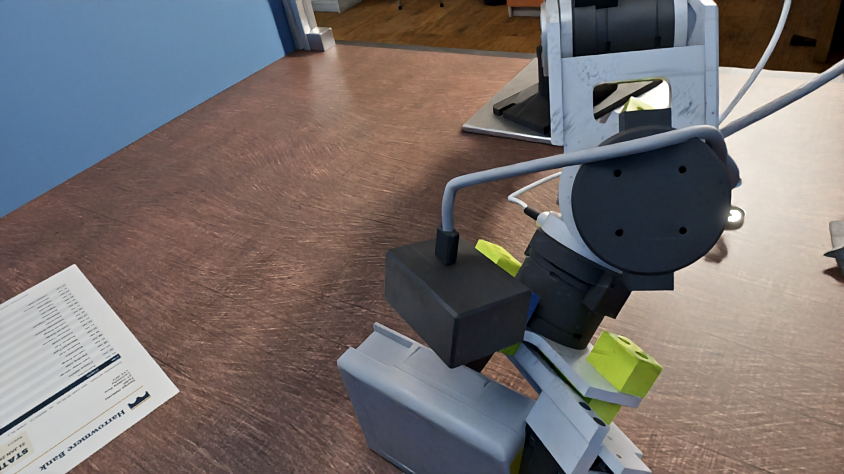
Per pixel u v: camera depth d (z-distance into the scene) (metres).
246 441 0.465
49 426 0.510
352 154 0.816
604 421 0.309
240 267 0.649
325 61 1.133
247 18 1.105
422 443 0.370
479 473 0.341
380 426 0.400
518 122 0.785
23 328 0.625
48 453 0.487
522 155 0.740
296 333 0.552
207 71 1.060
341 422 0.464
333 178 0.771
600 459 0.291
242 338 0.559
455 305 0.268
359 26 3.597
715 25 0.270
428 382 0.356
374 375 0.368
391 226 0.664
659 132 0.237
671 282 0.244
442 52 1.078
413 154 0.787
